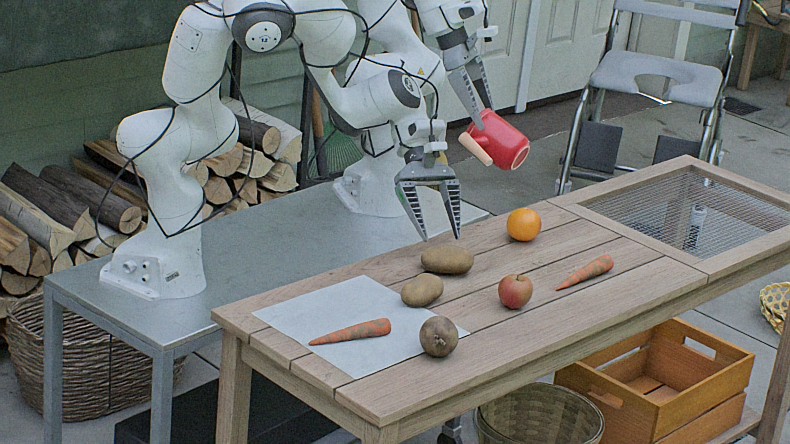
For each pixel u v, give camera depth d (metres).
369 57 3.270
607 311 2.803
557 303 2.814
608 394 3.652
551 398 3.311
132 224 4.043
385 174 3.373
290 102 4.974
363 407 2.385
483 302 2.785
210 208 4.256
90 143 4.343
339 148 4.965
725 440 3.522
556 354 2.729
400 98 2.895
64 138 4.348
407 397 2.426
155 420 2.814
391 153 3.353
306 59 2.804
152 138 2.758
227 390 2.699
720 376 3.419
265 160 4.354
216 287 2.981
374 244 3.257
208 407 3.270
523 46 6.222
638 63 5.316
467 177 5.612
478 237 3.069
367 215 3.405
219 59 2.692
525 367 2.666
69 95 4.309
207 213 4.252
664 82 6.701
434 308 2.741
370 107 2.908
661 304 2.956
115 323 2.822
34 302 3.852
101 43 3.759
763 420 3.614
